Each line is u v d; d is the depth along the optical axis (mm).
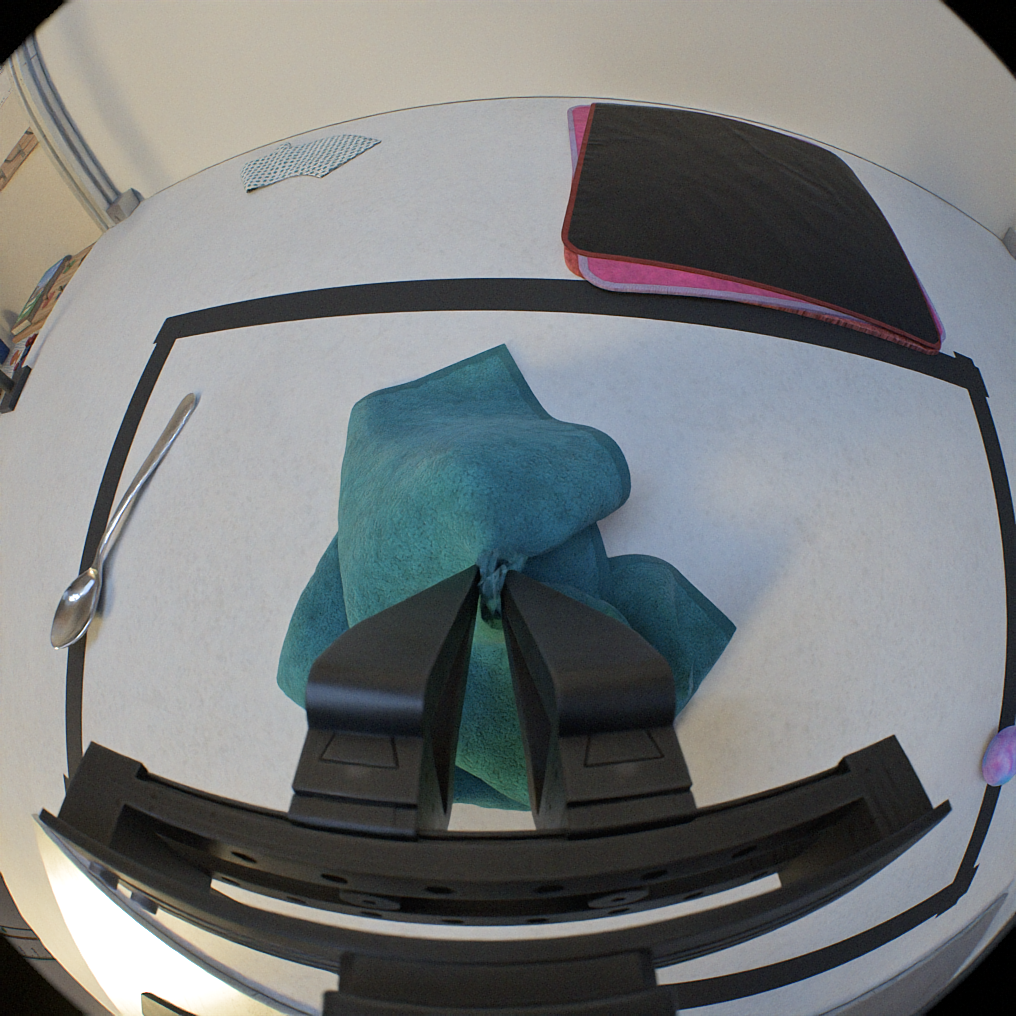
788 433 200
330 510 213
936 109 161
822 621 169
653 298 235
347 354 244
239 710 183
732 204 253
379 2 231
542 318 237
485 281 251
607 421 212
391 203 295
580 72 314
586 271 238
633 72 302
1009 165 133
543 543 141
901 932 83
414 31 272
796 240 237
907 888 100
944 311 217
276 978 123
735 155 278
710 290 226
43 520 244
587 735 67
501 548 134
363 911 59
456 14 253
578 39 275
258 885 56
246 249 304
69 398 288
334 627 174
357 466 187
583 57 295
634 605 166
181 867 52
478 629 149
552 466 149
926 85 140
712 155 278
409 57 305
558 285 244
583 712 67
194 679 190
